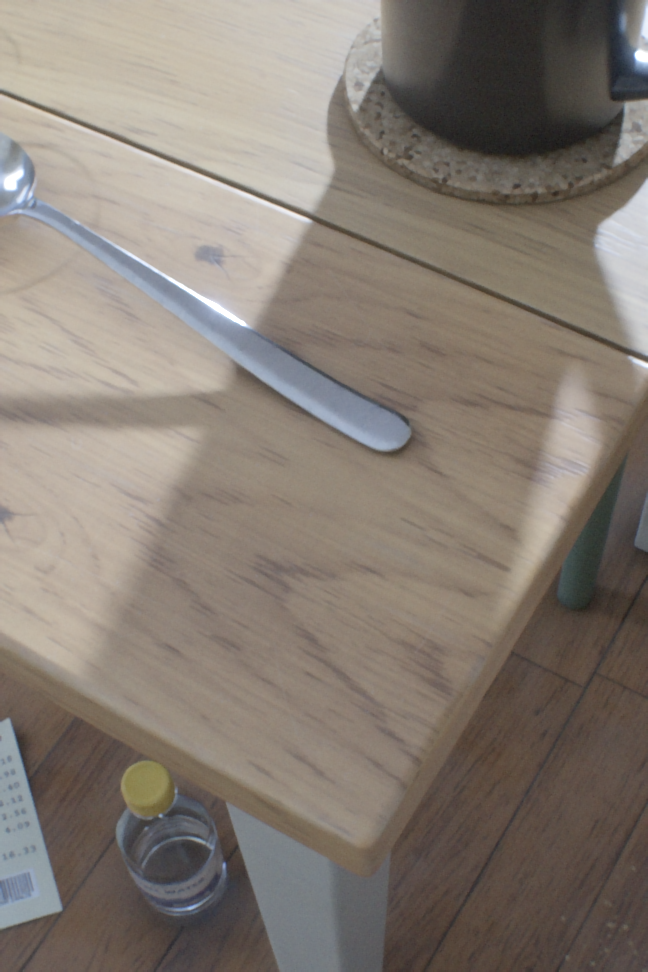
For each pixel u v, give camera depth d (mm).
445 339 391
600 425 374
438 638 342
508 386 382
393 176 424
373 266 405
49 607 349
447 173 416
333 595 349
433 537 357
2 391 385
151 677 339
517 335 391
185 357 390
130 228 416
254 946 1034
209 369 387
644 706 1128
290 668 339
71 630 346
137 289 403
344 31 461
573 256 406
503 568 352
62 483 369
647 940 1027
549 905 1044
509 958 1024
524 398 379
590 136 423
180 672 339
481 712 1130
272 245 411
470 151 421
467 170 417
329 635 344
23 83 452
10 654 346
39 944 1037
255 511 363
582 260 405
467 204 417
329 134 435
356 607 347
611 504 1052
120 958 1031
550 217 414
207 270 406
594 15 375
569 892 1049
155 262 408
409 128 427
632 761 1103
